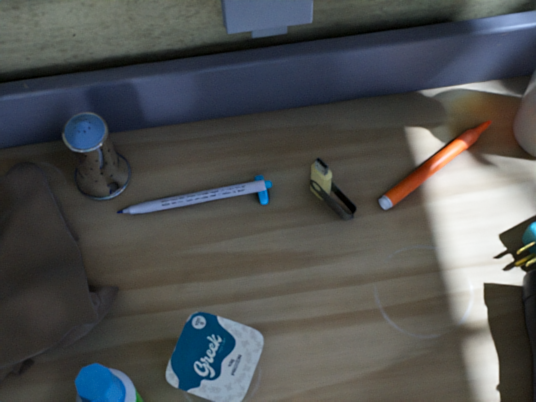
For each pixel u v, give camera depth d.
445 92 0.816
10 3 0.679
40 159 0.792
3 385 0.700
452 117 0.804
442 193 0.769
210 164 0.787
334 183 0.750
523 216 0.758
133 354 0.709
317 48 0.744
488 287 0.729
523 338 0.709
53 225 0.726
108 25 0.715
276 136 0.798
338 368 0.701
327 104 0.813
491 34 0.752
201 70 0.737
